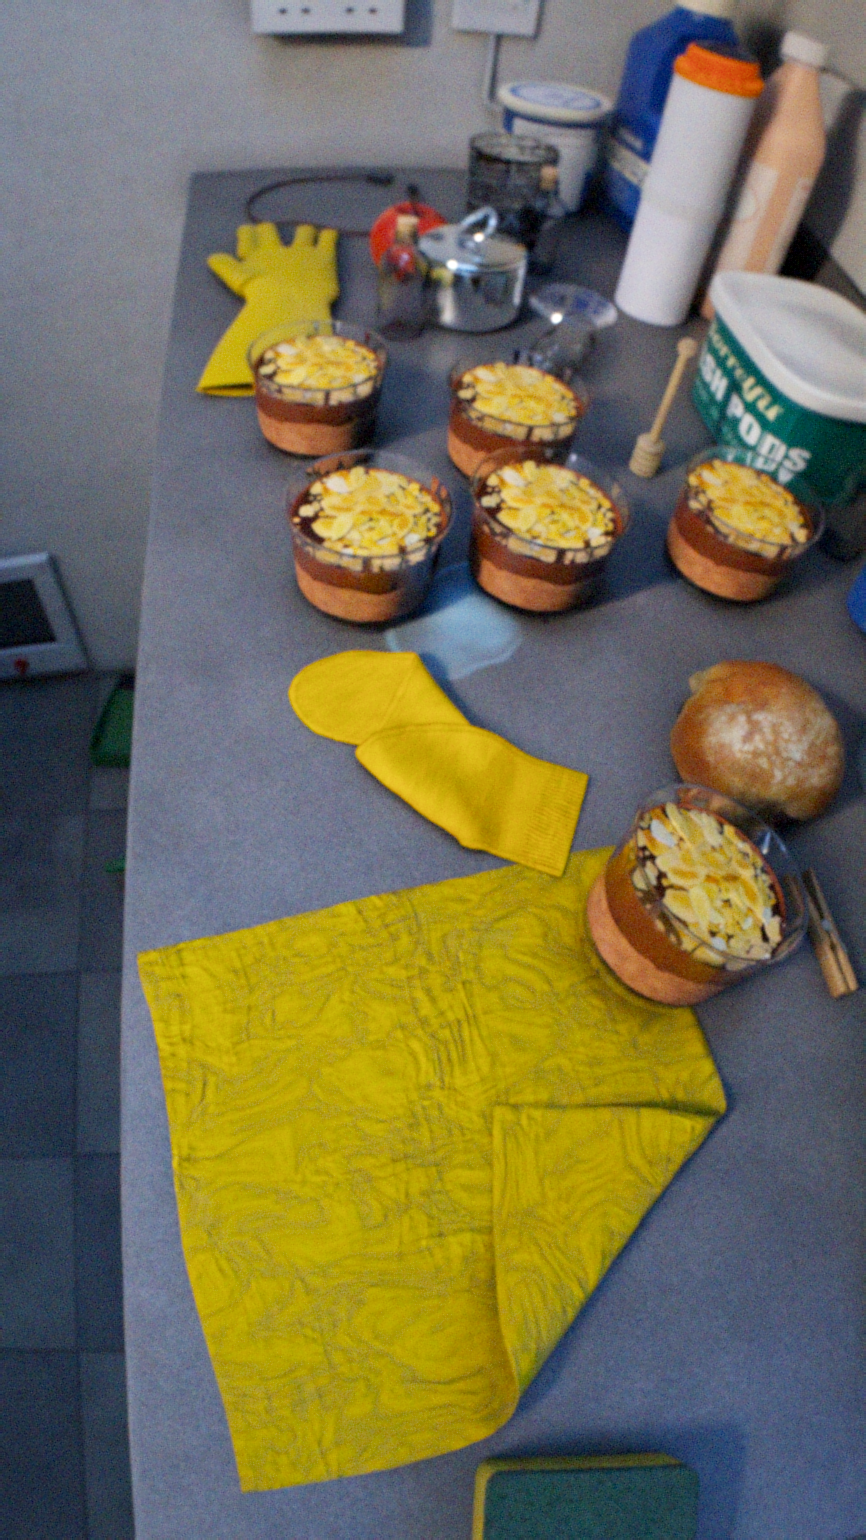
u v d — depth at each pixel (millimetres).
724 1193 383
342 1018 406
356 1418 355
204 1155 388
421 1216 381
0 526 1160
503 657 464
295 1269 374
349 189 649
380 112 607
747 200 463
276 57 542
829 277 538
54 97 557
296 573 482
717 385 499
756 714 390
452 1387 360
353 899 423
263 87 575
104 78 546
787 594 487
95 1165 1290
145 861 428
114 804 1459
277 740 448
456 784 428
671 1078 398
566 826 432
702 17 404
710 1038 404
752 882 360
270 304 548
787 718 384
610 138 575
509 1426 356
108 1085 1324
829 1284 370
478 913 420
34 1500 1149
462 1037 403
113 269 777
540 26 501
